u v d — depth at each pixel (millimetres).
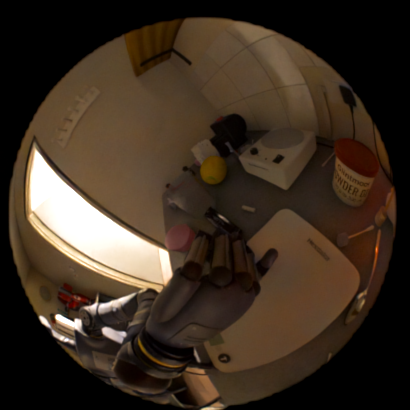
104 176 429
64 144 199
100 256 848
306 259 86
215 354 68
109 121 295
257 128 352
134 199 565
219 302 56
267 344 51
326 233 89
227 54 93
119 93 227
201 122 467
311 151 139
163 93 317
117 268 950
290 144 144
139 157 464
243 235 183
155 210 649
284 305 74
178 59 168
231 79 196
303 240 100
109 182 457
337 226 78
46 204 386
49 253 353
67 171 291
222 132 350
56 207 531
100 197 470
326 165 118
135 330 87
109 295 1001
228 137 333
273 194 184
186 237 228
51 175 551
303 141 129
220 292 59
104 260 864
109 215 544
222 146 347
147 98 307
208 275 70
